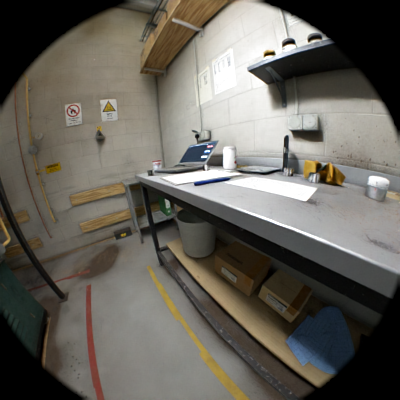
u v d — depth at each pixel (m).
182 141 1.388
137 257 1.395
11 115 0.611
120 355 0.506
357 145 0.308
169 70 1.158
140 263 1.305
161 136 1.799
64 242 1.393
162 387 0.370
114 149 1.503
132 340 0.607
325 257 0.113
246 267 0.711
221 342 0.597
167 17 0.517
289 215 0.177
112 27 0.799
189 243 0.999
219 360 0.499
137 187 1.805
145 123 1.613
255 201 0.242
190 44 0.777
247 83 0.606
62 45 0.608
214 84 0.793
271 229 0.172
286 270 0.758
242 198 0.263
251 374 0.398
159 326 0.713
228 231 0.294
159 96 1.524
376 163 0.261
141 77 1.337
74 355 0.427
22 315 0.372
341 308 0.437
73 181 1.315
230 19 0.430
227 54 0.597
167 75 1.221
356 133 0.295
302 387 0.255
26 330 0.336
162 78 1.328
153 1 0.692
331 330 0.344
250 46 0.466
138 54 1.168
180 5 0.373
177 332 0.676
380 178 0.172
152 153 1.808
